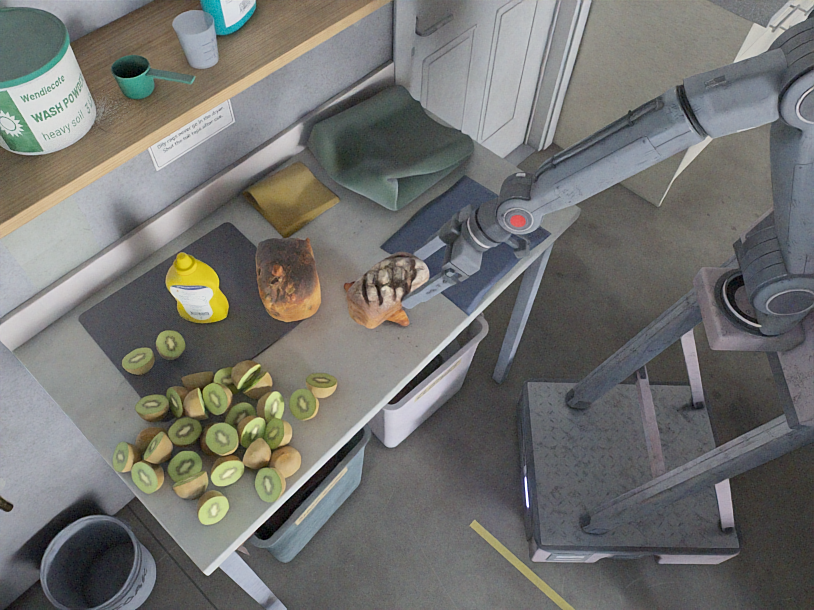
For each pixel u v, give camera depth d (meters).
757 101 0.795
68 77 0.845
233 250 1.430
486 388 2.271
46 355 1.283
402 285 1.189
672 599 1.925
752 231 1.345
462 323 1.354
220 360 1.287
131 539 1.909
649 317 2.448
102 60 0.996
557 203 0.978
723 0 2.031
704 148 2.937
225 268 1.404
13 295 1.226
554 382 2.079
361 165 1.485
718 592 1.939
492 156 1.611
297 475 1.173
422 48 1.886
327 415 1.236
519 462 2.134
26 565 1.803
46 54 0.811
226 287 1.378
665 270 2.567
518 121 2.728
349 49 1.530
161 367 1.274
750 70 0.797
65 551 1.785
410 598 1.905
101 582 1.895
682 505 1.882
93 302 1.351
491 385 2.278
